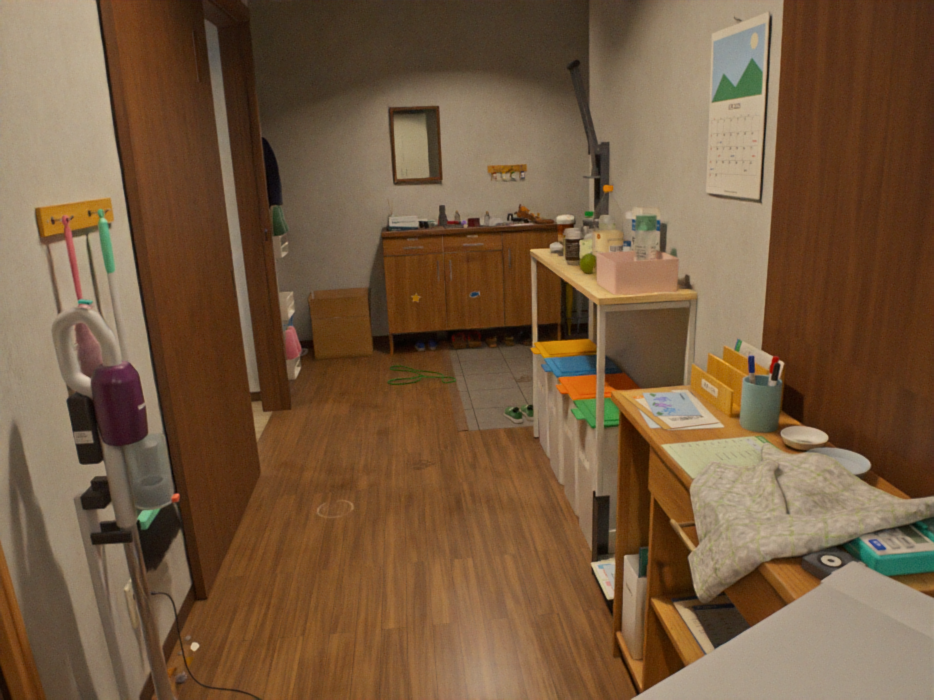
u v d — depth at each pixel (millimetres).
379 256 4935
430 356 4723
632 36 2435
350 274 4950
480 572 2251
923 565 885
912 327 1095
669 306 2046
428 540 2454
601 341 2053
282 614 2072
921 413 1086
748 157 1661
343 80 4592
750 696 561
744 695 562
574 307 5174
